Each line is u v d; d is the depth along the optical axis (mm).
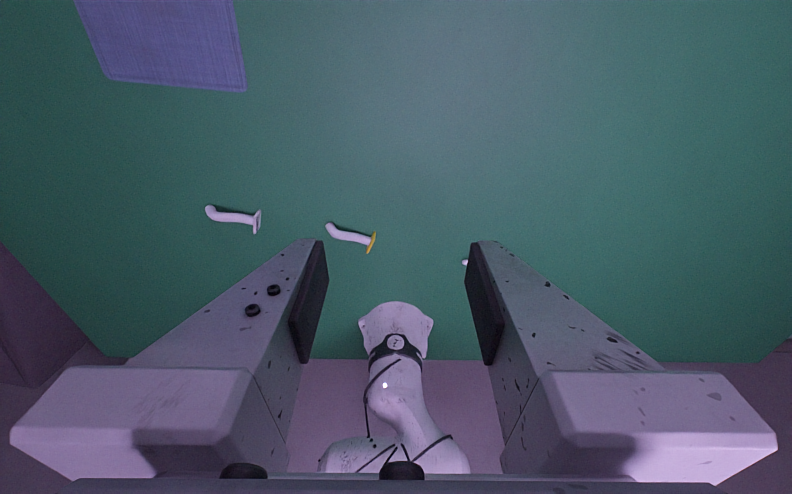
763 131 517
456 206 602
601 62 459
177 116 505
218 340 61
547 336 63
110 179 570
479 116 504
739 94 484
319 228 633
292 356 74
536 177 566
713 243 652
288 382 72
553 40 443
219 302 70
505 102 492
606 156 543
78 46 449
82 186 579
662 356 886
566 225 627
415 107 496
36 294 992
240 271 701
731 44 445
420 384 639
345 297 749
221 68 461
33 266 694
